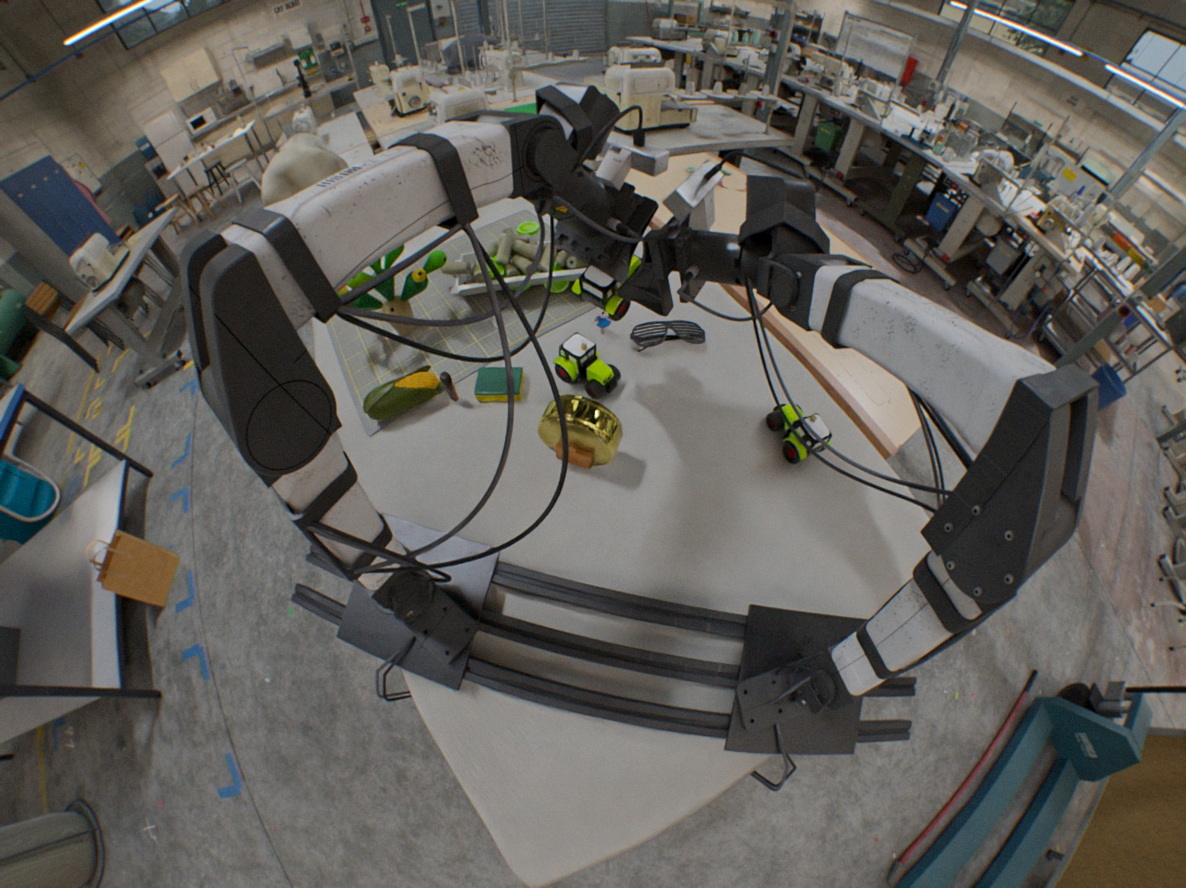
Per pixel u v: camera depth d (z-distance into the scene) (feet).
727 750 1.291
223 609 3.790
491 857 2.726
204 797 2.488
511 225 3.043
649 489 1.958
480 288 2.455
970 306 6.787
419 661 1.459
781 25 5.867
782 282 0.982
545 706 1.489
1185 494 3.767
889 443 2.154
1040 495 0.367
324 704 3.406
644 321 2.491
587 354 2.099
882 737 1.253
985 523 0.481
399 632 1.512
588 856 1.163
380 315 0.667
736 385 2.257
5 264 3.971
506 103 5.251
